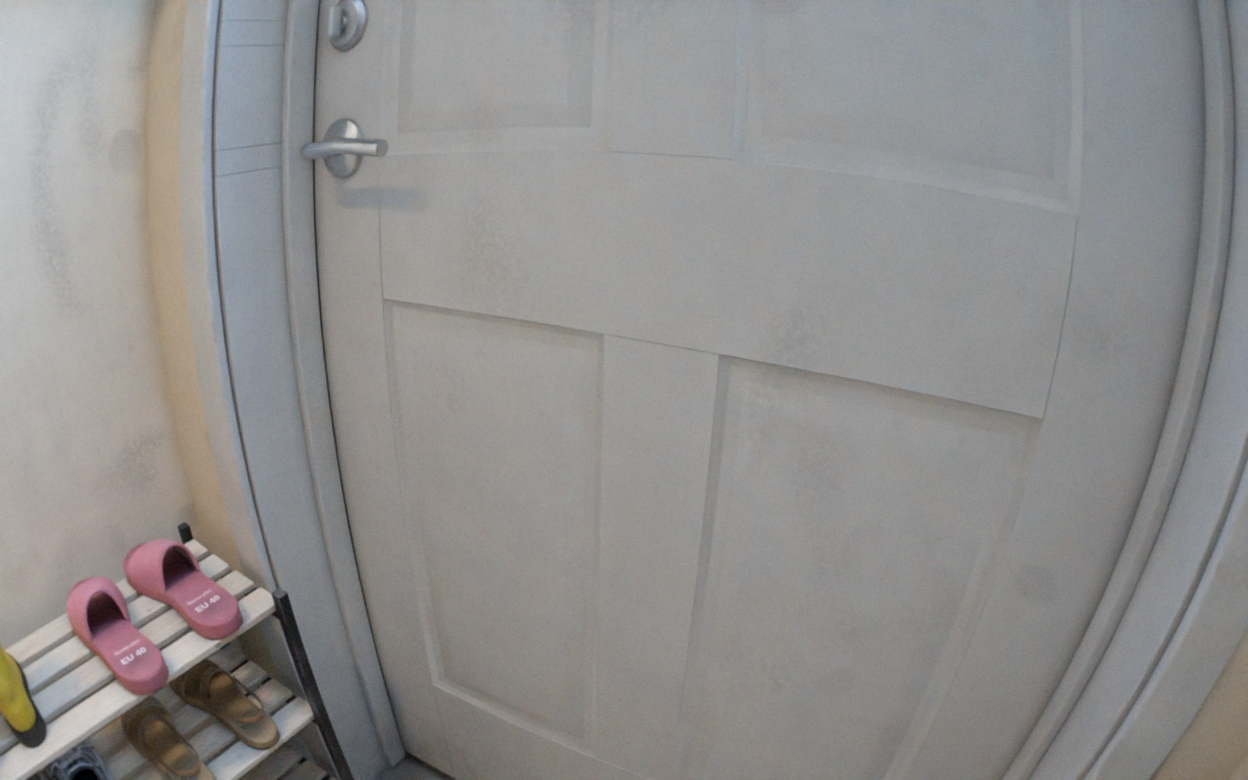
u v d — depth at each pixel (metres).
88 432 0.636
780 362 0.510
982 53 0.366
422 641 0.846
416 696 0.911
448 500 0.727
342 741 0.874
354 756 0.902
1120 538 0.413
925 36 0.380
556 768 0.816
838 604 0.551
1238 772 0.268
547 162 0.544
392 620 0.864
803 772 0.630
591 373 0.597
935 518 0.489
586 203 0.540
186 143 0.556
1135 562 0.376
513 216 0.575
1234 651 0.271
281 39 0.582
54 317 0.566
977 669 0.504
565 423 0.622
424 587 0.810
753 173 0.472
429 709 0.907
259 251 0.642
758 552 0.572
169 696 0.715
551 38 0.505
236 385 0.650
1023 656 0.479
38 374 0.556
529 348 0.617
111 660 0.506
